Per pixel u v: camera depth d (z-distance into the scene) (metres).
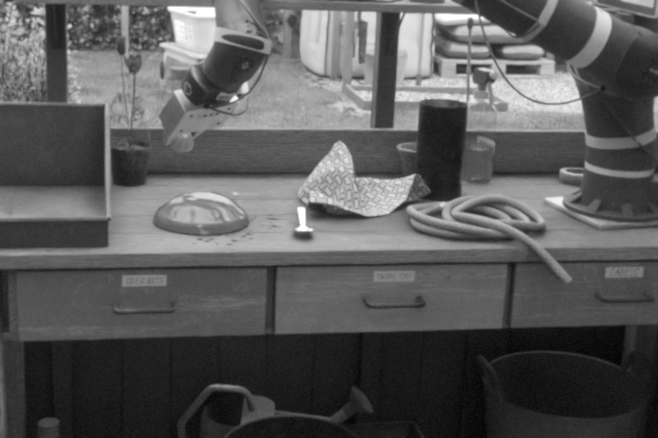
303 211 2.208
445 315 2.105
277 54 10.408
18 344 2.474
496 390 2.461
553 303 2.139
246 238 2.067
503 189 2.497
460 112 2.312
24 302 1.953
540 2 1.940
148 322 2.003
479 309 2.114
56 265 1.938
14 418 2.519
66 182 2.336
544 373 2.739
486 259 2.081
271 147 2.519
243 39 2.023
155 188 2.372
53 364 2.615
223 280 2.008
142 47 10.383
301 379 2.770
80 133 2.314
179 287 1.996
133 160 2.354
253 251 1.997
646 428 2.900
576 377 2.728
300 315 2.052
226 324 2.031
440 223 2.116
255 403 2.578
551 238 2.155
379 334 2.744
